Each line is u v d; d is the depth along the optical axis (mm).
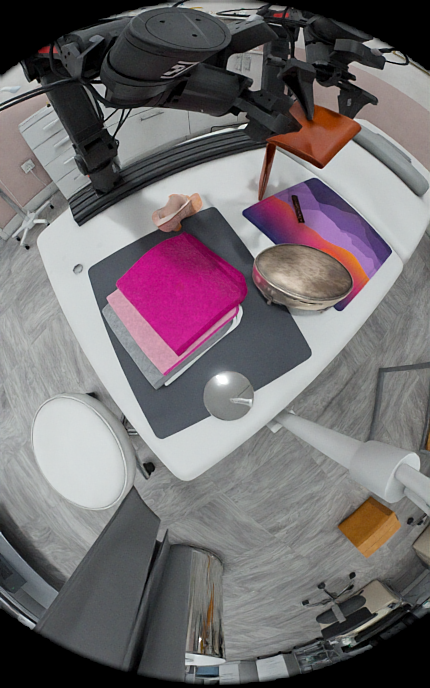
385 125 684
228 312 317
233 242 359
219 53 52
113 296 317
